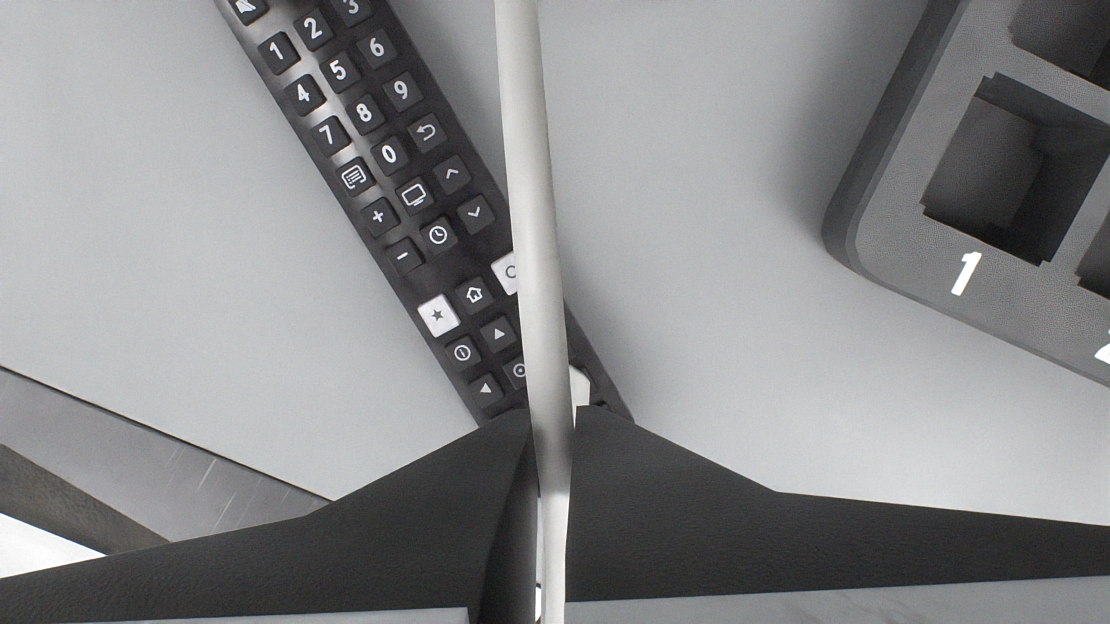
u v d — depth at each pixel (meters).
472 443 0.097
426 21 0.257
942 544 0.059
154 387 0.279
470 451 0.094
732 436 0.282
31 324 0.275
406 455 0.284
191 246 0.270
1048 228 0.245
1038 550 0.057
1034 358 0.276
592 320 0.274
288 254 0.271
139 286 0.273
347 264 0.271
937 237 0.238
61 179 0.266
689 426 0.281
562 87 0.261
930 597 0.050
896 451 0.283
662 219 0.268
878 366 0.277
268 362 0.278
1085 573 0.055
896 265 0.239
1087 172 0.239
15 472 1.229
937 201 0.261
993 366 0.277
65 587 0.062
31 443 0.956
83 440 0.955
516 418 0.109
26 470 1.228
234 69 0.260
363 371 0.278
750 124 0.262
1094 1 0.249
